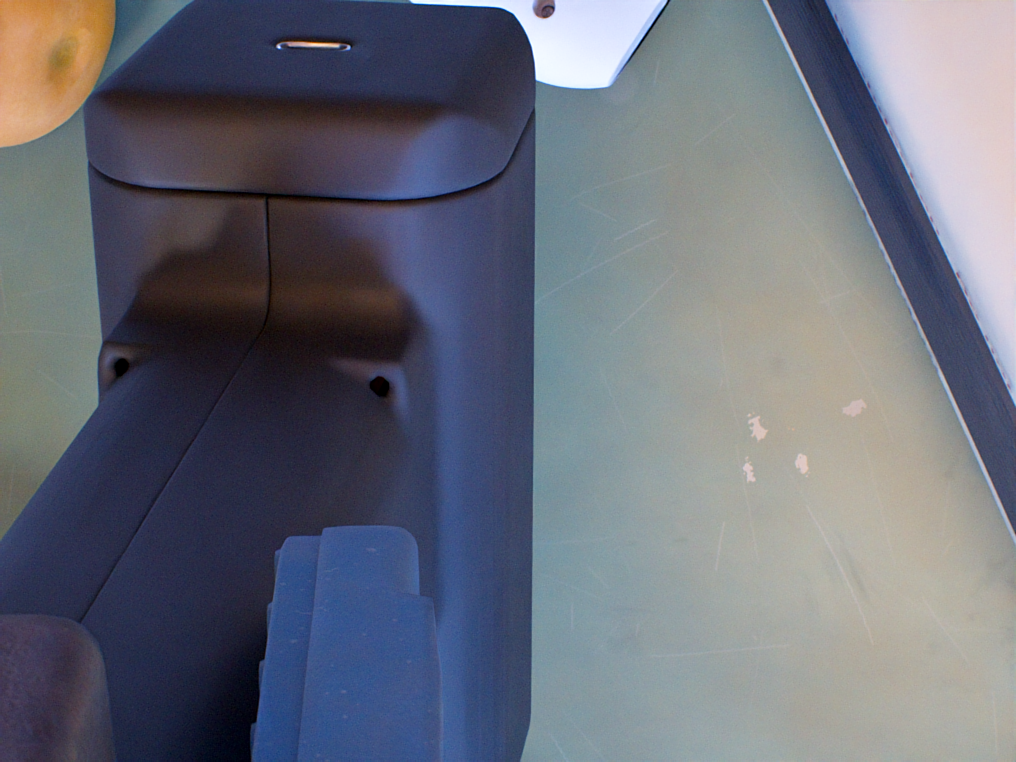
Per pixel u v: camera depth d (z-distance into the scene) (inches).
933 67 11.86
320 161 9.11
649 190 21.73
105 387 9.27
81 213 22.67
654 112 21.71
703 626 21.72
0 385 22.84
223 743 6.85
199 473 8.14
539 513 21.96
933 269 14.29
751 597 21.64
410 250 9.25
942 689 21.35
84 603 7.29
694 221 21.67
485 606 10.28
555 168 21.88
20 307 22.79
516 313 10.08
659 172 21.71
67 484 8.11
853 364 21.44
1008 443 14.64
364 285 9.31
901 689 21.41
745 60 21.56
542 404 21.93
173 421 8.53
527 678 11.52
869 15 12.02
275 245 9.30
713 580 21.69
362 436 8.75
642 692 21.82
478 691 10.45
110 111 9.24
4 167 22.80
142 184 9.30
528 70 10.08
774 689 21.61
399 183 9.10
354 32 9.97
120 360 9.35
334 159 9.10
